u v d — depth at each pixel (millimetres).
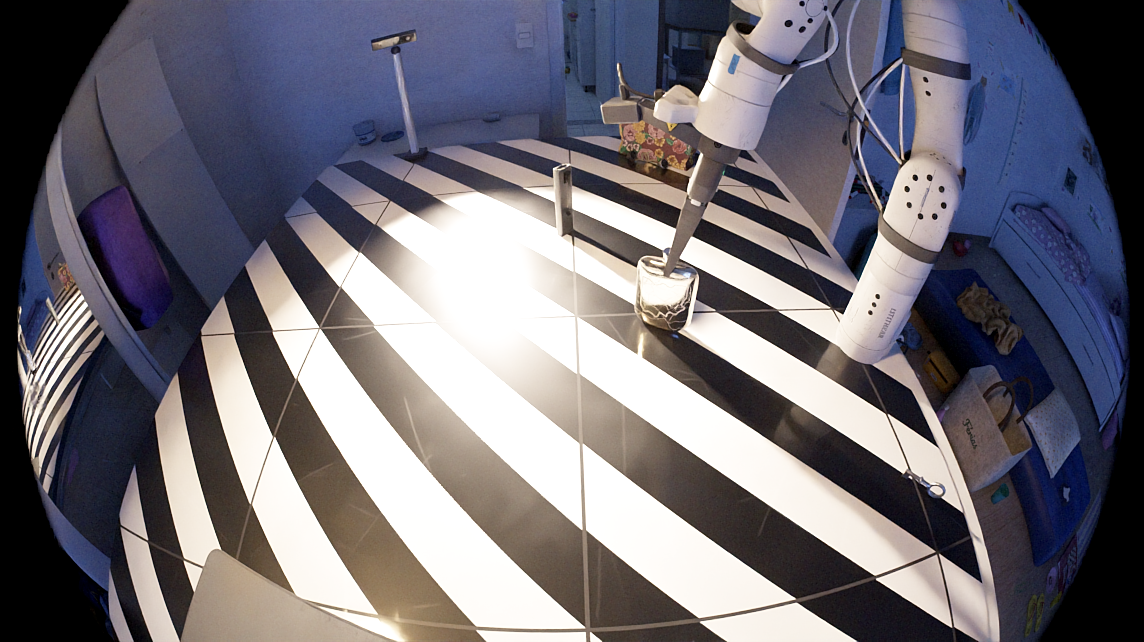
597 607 380
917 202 397
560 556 420
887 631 312
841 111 1114
